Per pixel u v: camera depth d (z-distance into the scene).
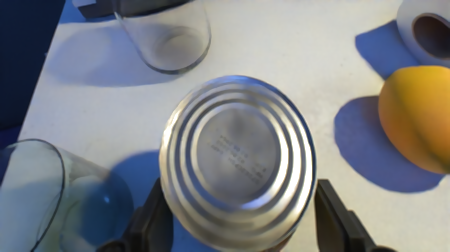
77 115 0.264
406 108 0.172
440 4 0.210
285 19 0.309
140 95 0.269
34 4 0.673
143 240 0.098
